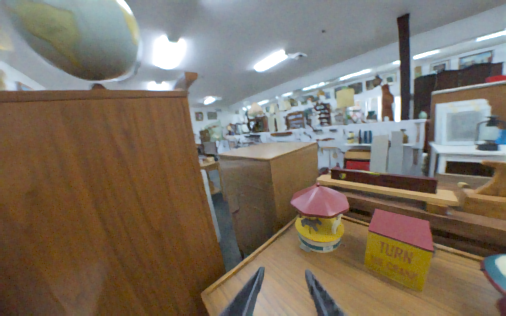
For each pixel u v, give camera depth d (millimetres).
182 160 419
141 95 339
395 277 325
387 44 3684
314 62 4675
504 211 334
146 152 357
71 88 3507
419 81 2976
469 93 1389
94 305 285
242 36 2887
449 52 3935
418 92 3040
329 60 4596
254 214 893
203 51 3226
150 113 357
